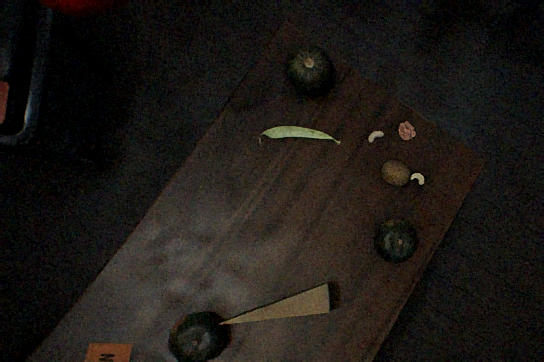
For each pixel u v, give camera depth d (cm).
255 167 77.2
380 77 178.5
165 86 161.3
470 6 188.8
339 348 78.5
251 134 77.5
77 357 70.3
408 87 180.8
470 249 182.6
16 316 148.6
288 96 79.2
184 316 73.5
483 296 182.6
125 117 158.1
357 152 81.3
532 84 193.1
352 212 80.4
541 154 192.2
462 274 181.2
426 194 83.7
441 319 178.1
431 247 83.3
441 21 185.6
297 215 78.3
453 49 186.1
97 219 154.4
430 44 184.0
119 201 156.0
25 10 110.7
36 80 114.0
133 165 157.6
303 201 78.6
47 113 116.6
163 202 73.9
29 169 151.6
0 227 149.2
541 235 190.0
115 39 159.1
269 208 77.3
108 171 155.9
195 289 74.1
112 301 71.6
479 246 183.5
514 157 189.4
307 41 80.5
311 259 78.3
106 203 155.2
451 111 184.3
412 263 82.3
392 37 180.6
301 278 77.8
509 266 185.9
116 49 159.0
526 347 185.3
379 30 179.6
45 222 151.5
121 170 156.7
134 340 71.9
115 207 155.7
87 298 71.0
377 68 178.5
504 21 191.8
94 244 153.8
